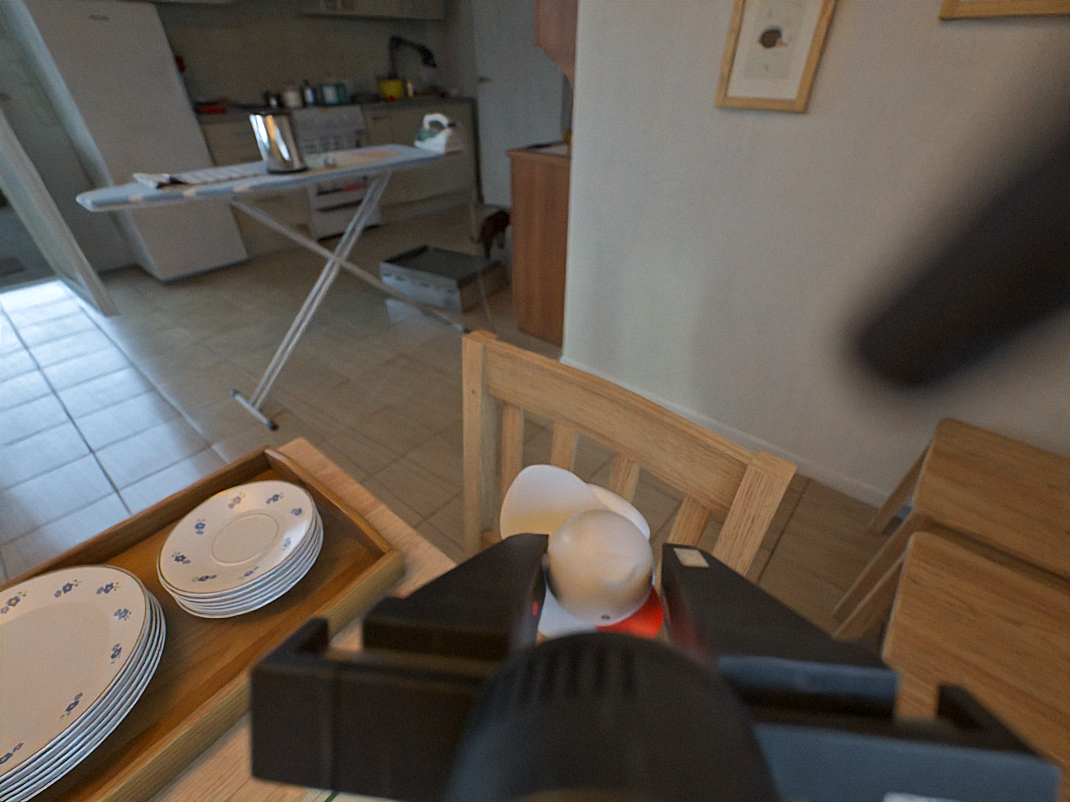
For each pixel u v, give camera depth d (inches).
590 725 2.46
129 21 96.37
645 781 2.12
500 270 114.72
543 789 2.12
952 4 37.84
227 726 15.36
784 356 60.84
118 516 59.64
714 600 5.23
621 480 21.66
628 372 79.07
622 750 2.29
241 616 18.26
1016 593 32.29
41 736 13.31
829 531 58.45
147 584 19.34
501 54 154.22
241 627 17.91
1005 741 3.24
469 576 5.65
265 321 103.58
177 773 14.46
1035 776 3.09
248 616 18.26
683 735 2.46
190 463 67.45
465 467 28.06
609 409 20.32
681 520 20.26
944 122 41.93
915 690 27.28
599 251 71.67
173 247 116.68
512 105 161.32
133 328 100.54
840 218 50.15
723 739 2.59
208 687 16.20
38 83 106.30
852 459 61.33
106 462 67.52
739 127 52.27
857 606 43.60
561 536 6.49
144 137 104.87
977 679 27.78
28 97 105.98
